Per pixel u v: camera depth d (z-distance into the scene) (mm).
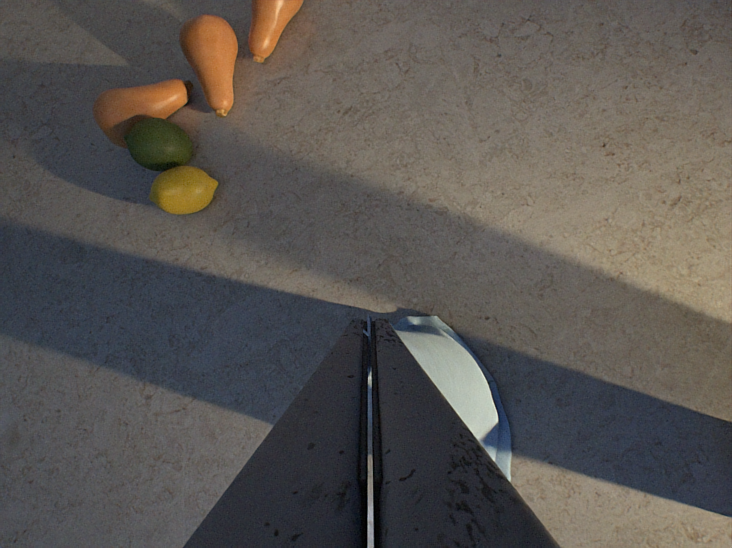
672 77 550
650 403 461
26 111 690
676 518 432
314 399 107
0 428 560
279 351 533
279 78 637
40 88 698
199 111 643
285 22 635
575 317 493
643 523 435
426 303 522
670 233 502
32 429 553
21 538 520
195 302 566
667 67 554
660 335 476
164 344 557
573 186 533
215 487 503
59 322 586
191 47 602
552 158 546
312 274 552
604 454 455
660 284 489
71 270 604
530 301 505
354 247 553
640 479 445
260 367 531
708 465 440
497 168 553
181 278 577
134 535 502
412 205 557
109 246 606
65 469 534
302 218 574
